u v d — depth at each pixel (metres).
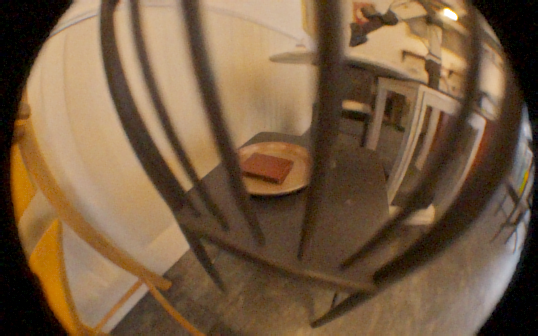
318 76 0.052
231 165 0.114
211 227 0.245
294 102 1.406
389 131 1.982
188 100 0.514
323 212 0.268
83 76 0.151
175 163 0.541
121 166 0.348
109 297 0.249
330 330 0.352
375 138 0.784
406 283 0.427
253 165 0.350
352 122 2.224
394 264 0.121
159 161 0.177
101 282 0.244
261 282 0.542
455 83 1.263
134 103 0.125
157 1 0.207
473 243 0.388
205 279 0.538
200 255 0.351
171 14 0.288
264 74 0.883
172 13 0.289
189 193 0.315
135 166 0.395
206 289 0.500
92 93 0.201
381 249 0.193
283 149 0.435
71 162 0.187
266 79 0.918
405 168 0.462
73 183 0.198
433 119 0.591
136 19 0.050
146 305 0.371
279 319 0.411
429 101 0.315
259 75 0.844
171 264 0.567
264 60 0.837
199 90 0.076
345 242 0.214
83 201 0.231
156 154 0.170
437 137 1.313
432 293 0.323
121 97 0.133
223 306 0.448
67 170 0.176
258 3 0.586
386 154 1.383
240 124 0.831
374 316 0.355
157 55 0.336
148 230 0.467
